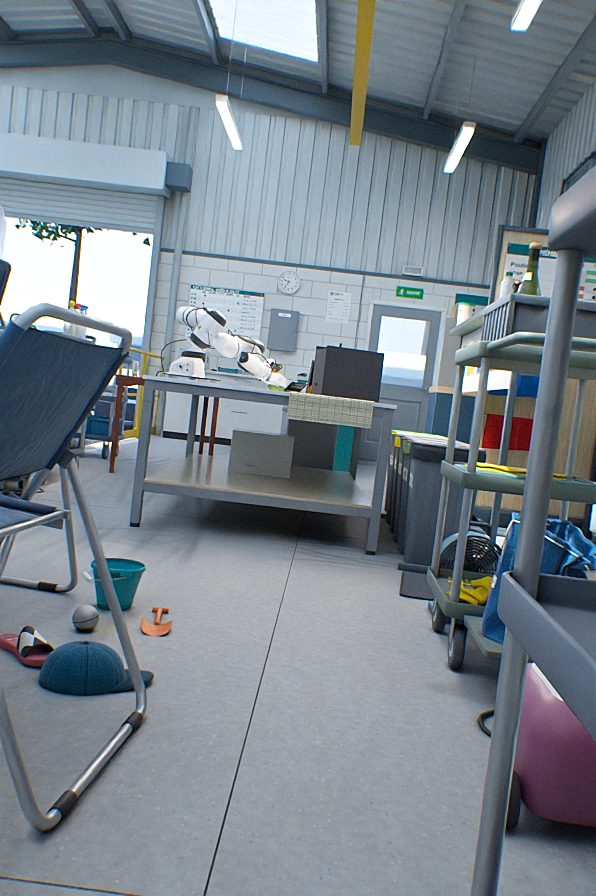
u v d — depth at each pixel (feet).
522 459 17.973
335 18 29.485
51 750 5.205
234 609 9.037
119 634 5.916
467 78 31.473
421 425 36.548
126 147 34.904
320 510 13.299
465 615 7.608
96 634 7.607
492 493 18.042
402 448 14.899
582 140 29.391
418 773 5.502
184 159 35.995
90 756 5.184
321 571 11.600
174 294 36.277
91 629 7.634
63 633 7.526
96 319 4.943
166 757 5.291
